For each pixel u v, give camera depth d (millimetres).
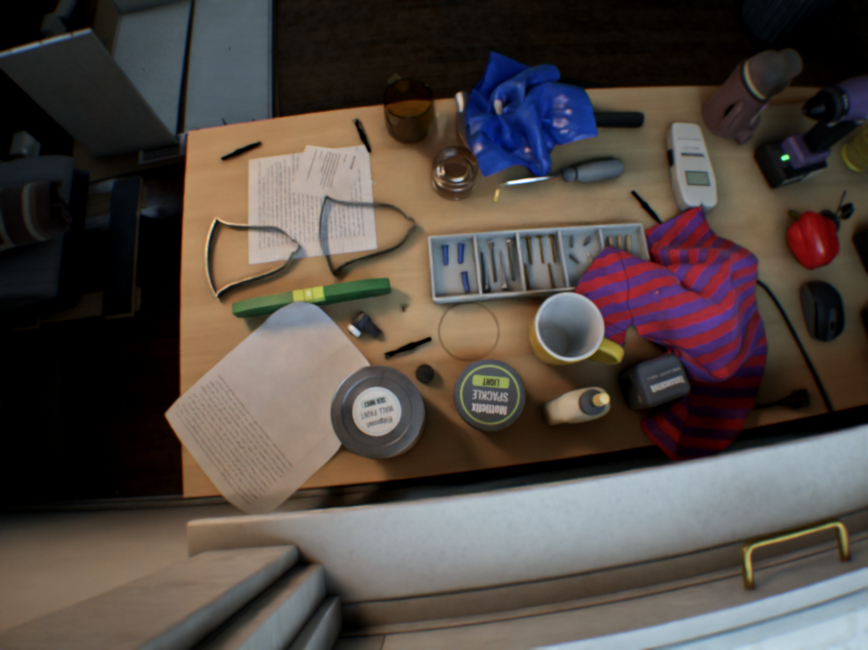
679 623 337
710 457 458
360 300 741
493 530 438
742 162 803
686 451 697
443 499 446
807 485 444
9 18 1535
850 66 1794
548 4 1828
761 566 411
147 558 495
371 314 736
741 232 771
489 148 743
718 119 786
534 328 625
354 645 377
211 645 232
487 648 345
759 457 452
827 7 1567
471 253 755
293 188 784
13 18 1556
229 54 1740
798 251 727
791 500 441
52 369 1471
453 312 737
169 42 1761
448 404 705
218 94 1695
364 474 681
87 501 1362
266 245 761
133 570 430
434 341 727
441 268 749
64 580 383
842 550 371
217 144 807
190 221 773
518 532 437
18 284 1195
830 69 1784
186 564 362
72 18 1841
